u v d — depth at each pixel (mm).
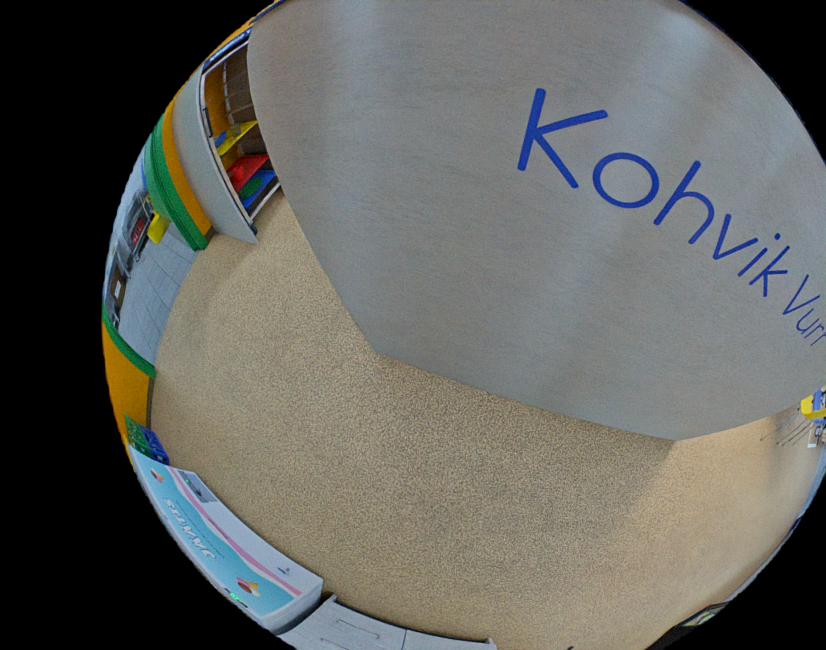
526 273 450
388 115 259
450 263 489
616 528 995
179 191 856
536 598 827
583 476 1101
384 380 1196
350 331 1264
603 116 200
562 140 240
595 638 623
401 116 259
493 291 525
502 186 318
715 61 76
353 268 611
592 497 1061
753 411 613
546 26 133
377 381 1190
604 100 185
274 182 1626
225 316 1205
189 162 724
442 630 698
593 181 270
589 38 132
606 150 232
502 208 349
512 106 223
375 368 1212
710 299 340
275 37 116
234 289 1274
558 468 1111
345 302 819
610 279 395
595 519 1016
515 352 742
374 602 741
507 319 601
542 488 1072
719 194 206
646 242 312
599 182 268
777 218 172
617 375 678
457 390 1212
